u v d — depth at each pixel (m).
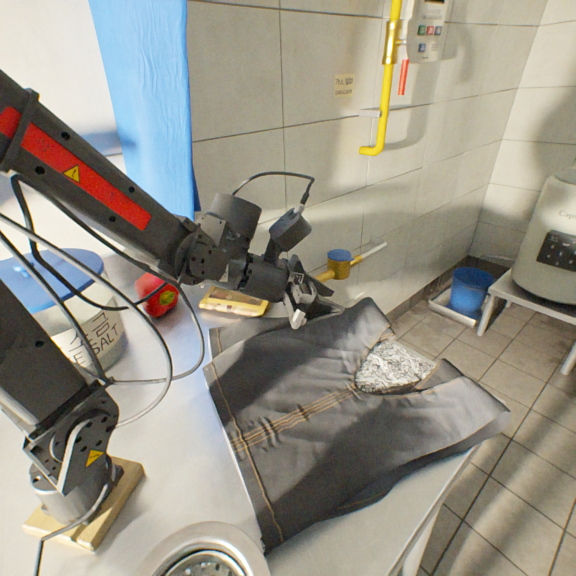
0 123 0.211
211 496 0.377
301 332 0.562
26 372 0.261
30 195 0.623
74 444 0.298
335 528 0.348
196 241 0.362
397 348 0.563
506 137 1.983
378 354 0.552
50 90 0.589
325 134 1.054
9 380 0.254
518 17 1.571
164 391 0.295
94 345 0.507
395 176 1.408
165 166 0.624
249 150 0.894
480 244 2.315
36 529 0.345
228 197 0.415
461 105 1.542
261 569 0.269
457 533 1.078
